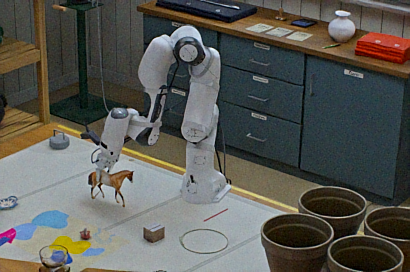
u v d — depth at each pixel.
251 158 6.186
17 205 3.916
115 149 3.811
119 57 7.295
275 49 5.773
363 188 5.705
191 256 3.584
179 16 6.120
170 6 6.235
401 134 5.457
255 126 6.054
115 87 7.338
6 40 6.360
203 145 3.891
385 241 3.286
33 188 4.055
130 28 7.134
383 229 3.515
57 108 6.913
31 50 6.186
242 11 6.084
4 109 6.281
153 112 3.763
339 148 5.720
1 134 6.222
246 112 6.062
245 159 6.219
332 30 5.671
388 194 5.611
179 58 3.660
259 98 5.915
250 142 6.120
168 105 6.448
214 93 3.792
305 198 3.605
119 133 3.770
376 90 5.439
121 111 3.768
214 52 3.742
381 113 5.467
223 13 6.035
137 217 3.846
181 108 6.385
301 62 5.689
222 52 6.026
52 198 3.977
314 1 6.096
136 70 7.230
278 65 5.797
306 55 5.706
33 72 7.042
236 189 4.081
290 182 5.946
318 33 5.858
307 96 5.741
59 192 4.027
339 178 5.789
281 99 5.865
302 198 3.580
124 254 3.588
